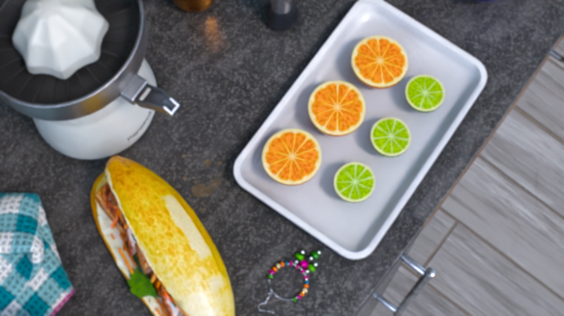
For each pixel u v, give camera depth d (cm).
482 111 102.8
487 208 191.9
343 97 99.9
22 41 83.5
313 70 102.6
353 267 97.2
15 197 96.7
